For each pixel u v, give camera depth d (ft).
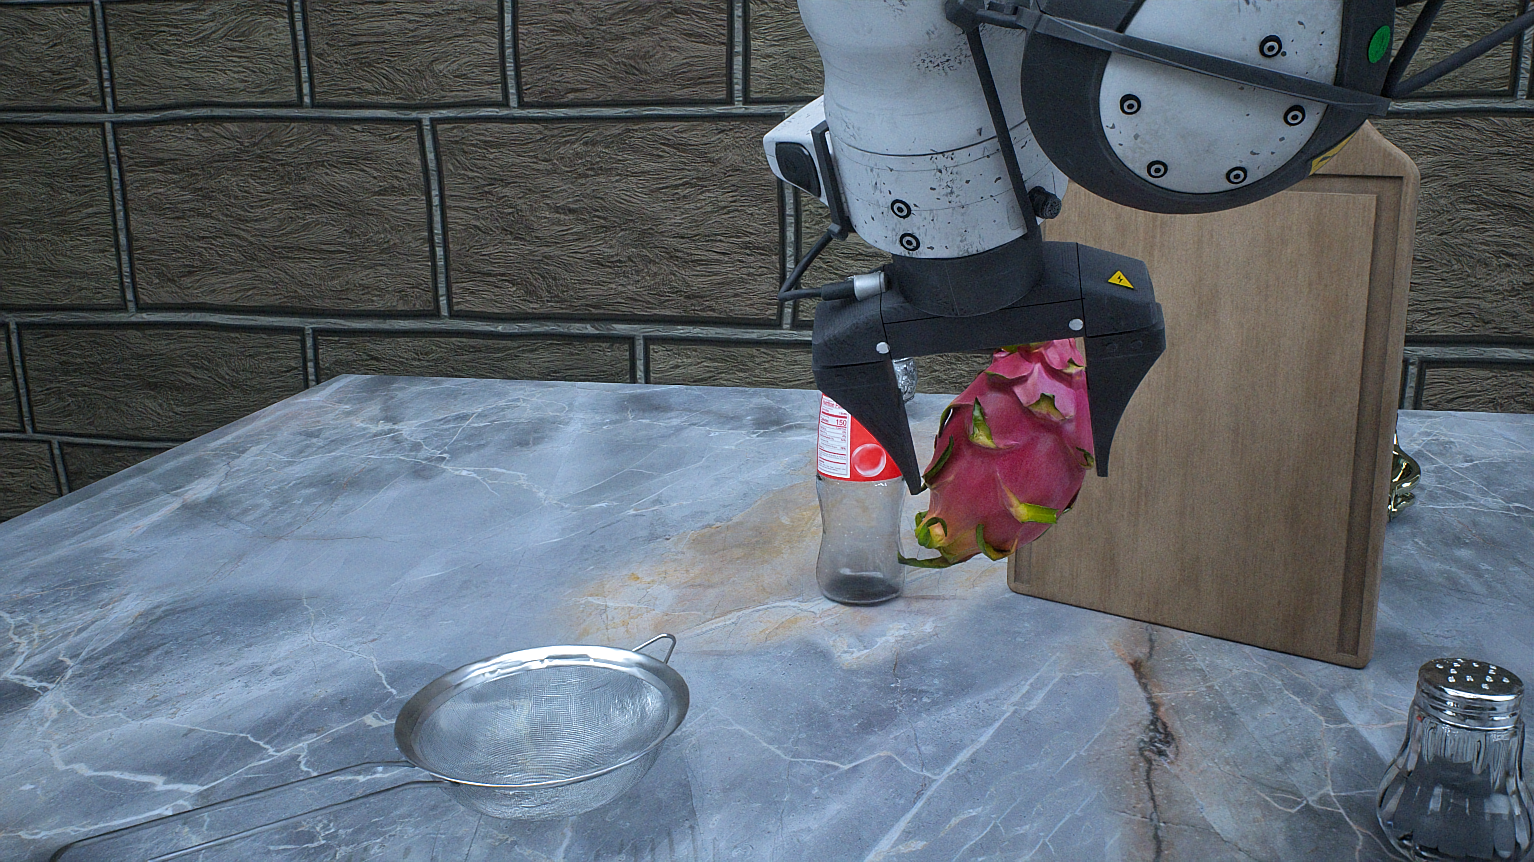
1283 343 2.547
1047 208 1.667
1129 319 1.860
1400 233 2.390
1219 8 1.187
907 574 3.121
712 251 5.605
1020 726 2.407
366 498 3.735
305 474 3.964
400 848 2.064
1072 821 2.106
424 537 3.419
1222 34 1.195
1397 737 2.346
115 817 2.163
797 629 2.831
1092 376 1.967
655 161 5.560
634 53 5.466
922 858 2.016
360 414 4.635
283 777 2.276
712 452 4.117
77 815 2.171
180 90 5.925
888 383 2.017
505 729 2.324
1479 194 4.947
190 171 6.013
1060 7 1.255
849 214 1.806
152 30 5.882
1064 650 2.710
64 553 3.349
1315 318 2.504
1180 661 2.653
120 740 2.411
